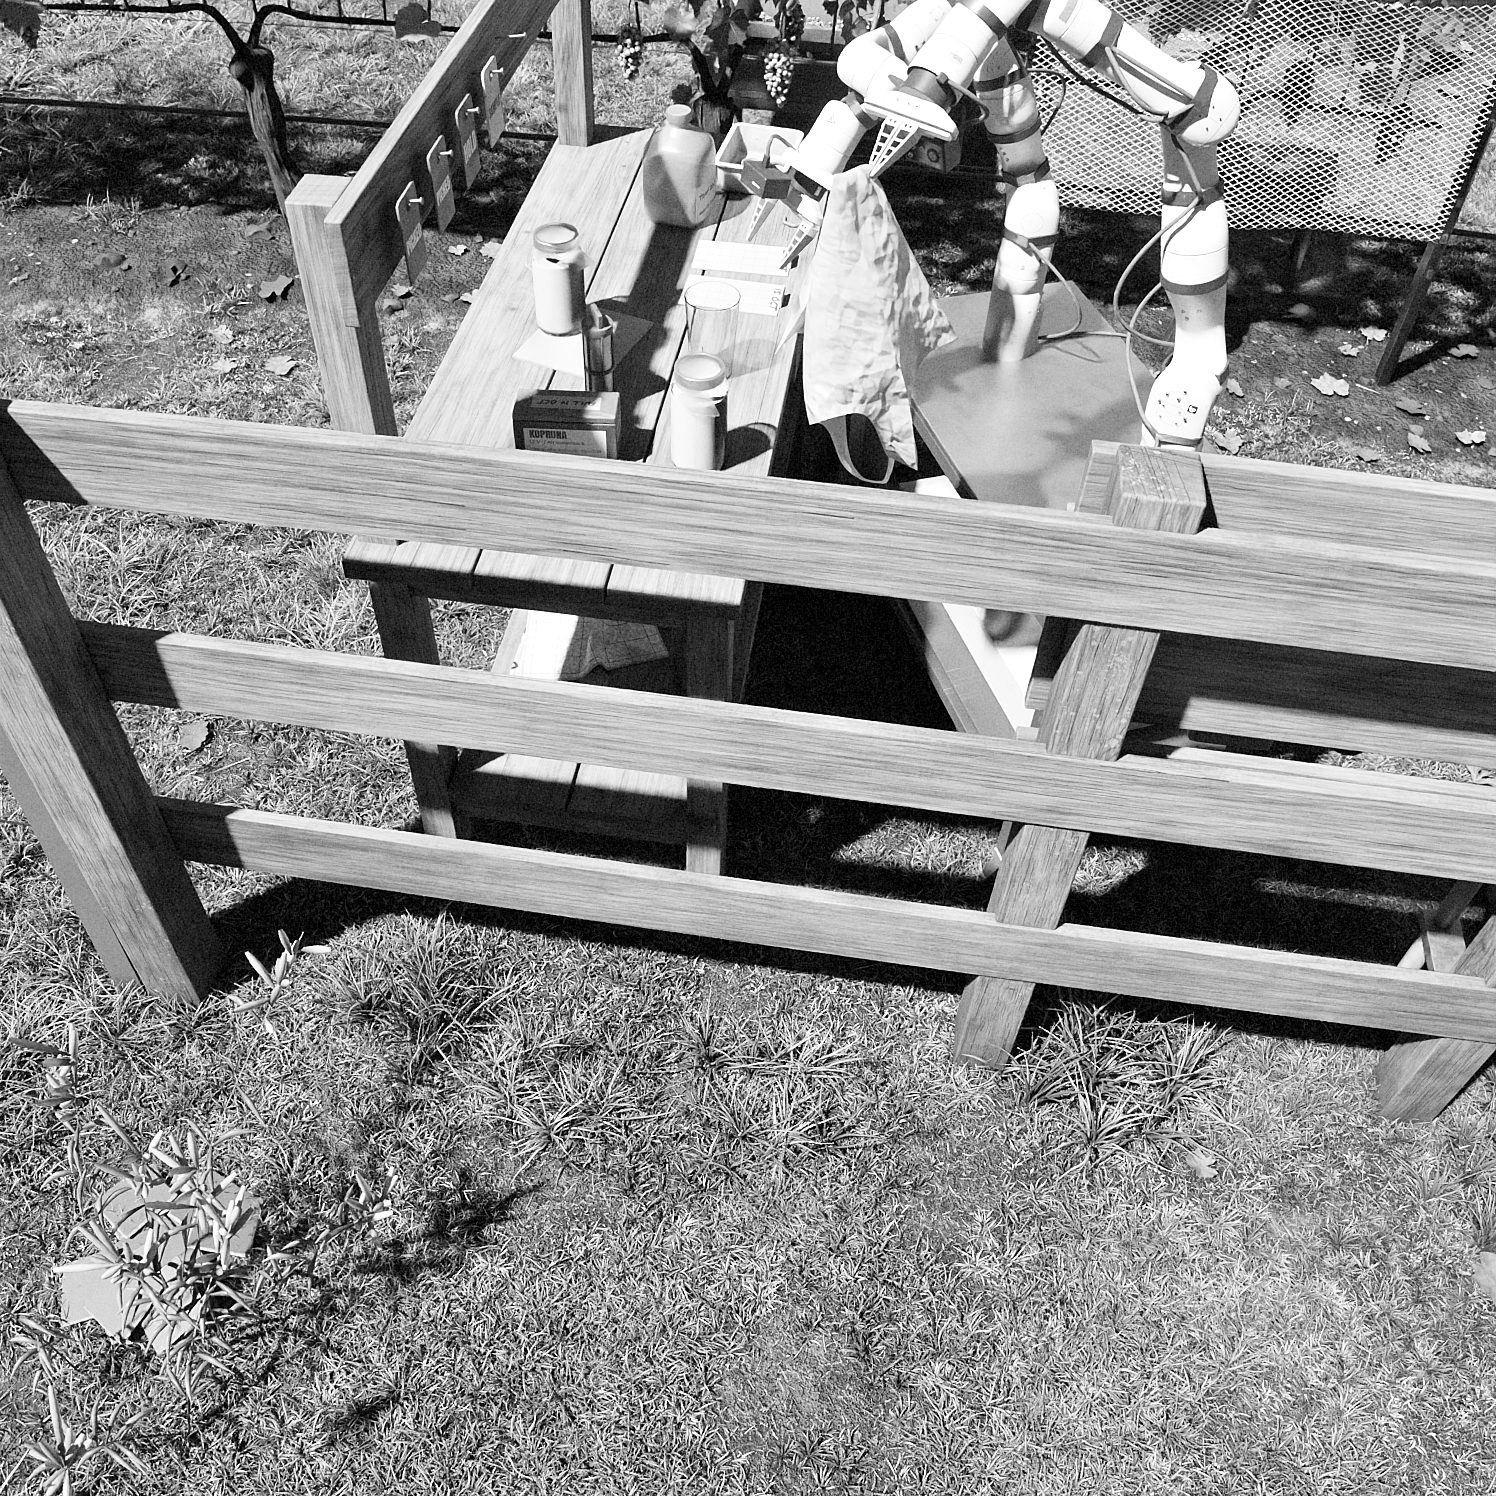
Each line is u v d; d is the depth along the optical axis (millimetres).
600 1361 2040
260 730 2844
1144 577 1530
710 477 1529
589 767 2407
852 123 2034
